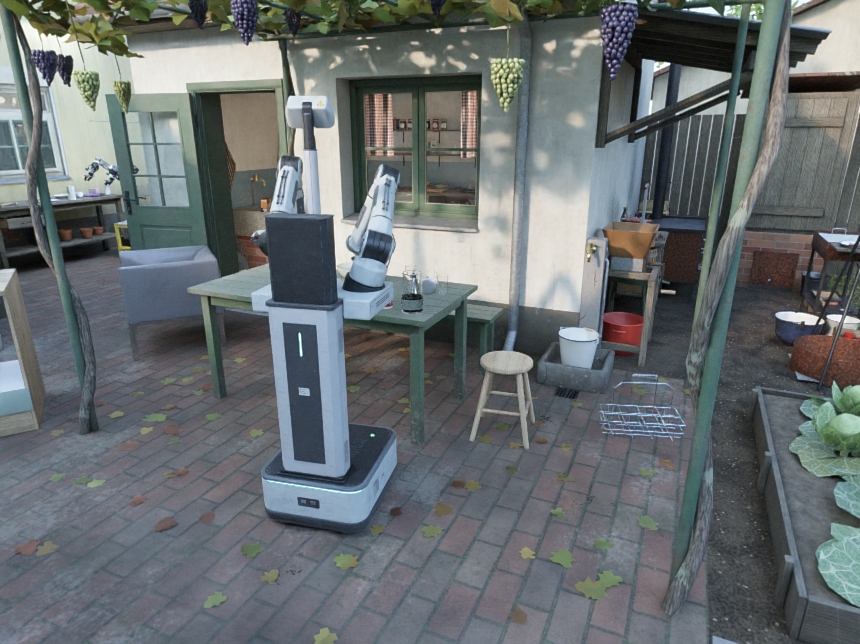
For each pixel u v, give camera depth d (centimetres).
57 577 224.9
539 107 389.5
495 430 335.3
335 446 236.1
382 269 234.8
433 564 231.5
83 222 819.7
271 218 212.3
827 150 575.8
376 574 226.3
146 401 371.7
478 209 452.0
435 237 449.7
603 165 432.9
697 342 180.7
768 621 204.5
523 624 203.3
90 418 332.4
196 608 210.2
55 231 299.1
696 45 380.8
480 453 311.3
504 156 409.0
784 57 154.8
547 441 323.4
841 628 189.7
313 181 221.1
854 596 191.8
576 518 259.0
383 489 264.7
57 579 223.9
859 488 241.9
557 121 387.4
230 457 307.7
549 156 396.3
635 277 425.1
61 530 251.4
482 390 317.3
